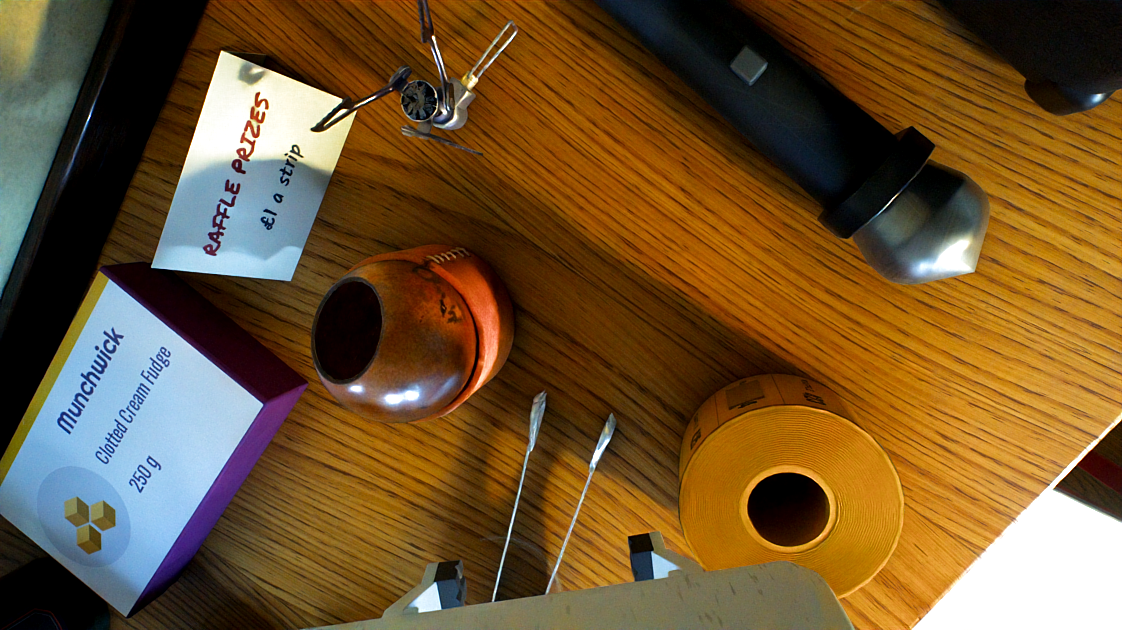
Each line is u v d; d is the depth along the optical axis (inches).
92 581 14.21
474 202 12.57
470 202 12.58
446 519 14.08
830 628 7.49
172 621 16.01
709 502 10.84
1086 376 11.28
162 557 13.74
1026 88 10.09
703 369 12.44
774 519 11.69
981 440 11.80
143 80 13.40
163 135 13.44
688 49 10.11
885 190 9.54
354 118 12.65
